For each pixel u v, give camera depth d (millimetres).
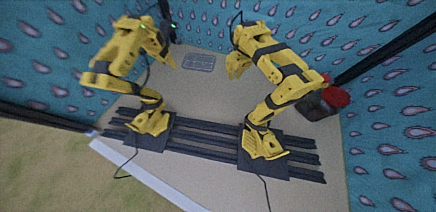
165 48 318
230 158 339
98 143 402
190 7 483
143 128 318
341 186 317
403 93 278
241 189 321
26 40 247
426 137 224
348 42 363
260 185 324
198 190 323
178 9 513
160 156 371
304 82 156
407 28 294
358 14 309
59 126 326
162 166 357
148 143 358
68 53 310
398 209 224
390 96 300
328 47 395
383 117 297
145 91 260
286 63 191
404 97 274
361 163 305
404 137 251
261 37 217
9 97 253
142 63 537
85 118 403
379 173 266
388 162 259
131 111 429
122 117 445
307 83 149
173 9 523
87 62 353
